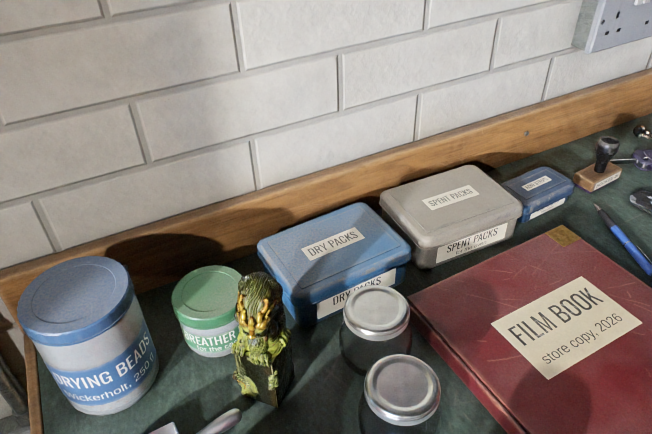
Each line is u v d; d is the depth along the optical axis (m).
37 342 0.429
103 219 0.564
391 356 0.449
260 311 0.423
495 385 0.481
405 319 0.481
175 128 0.544
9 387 0.599
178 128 0.545
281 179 0.644
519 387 0.478
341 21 0.563
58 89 0.472
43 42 0.446
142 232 0.579
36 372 0.537
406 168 0.708
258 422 0.488
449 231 0.606
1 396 0.631
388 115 0.666
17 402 0.616
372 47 0.599
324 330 0.568
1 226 0.517
